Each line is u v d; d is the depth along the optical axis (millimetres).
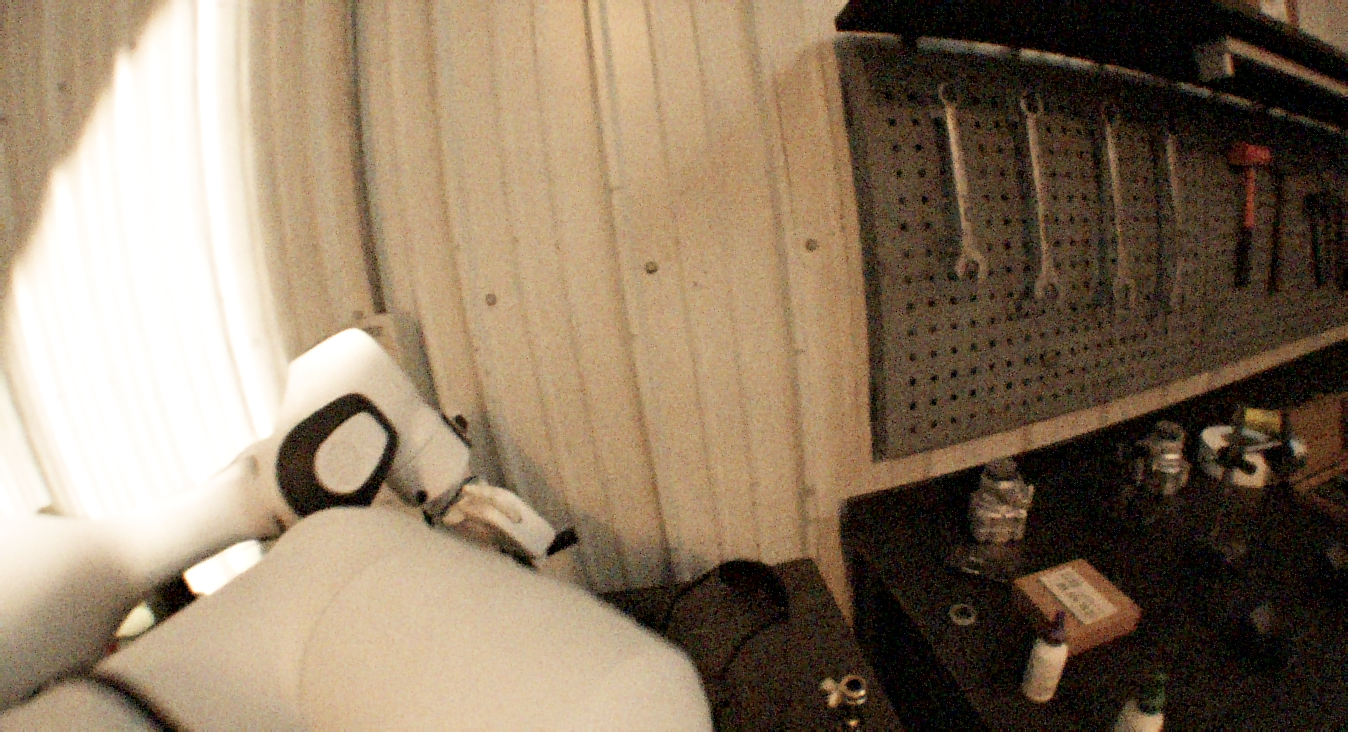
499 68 547
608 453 681
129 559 182
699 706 120
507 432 650
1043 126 588
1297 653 249
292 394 296
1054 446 709
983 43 584
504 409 647
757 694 459
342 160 546
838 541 761
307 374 305
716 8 565
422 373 593
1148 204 638
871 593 678
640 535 716
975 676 383
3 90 381
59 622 107
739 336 663
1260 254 703
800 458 706
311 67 495
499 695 94
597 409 664
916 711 628
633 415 674
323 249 552
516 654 105
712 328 661
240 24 463
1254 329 743
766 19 574
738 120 604
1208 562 376
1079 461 726
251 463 264
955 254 615
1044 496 663
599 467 682
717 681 485
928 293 622
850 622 803
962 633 444
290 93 509
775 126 593
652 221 621
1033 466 711
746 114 603
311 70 496
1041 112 583
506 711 91
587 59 563
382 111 540
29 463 531
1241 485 517
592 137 588
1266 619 269
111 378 542
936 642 442
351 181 555
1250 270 707
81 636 117
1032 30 521
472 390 640
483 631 111
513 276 614
